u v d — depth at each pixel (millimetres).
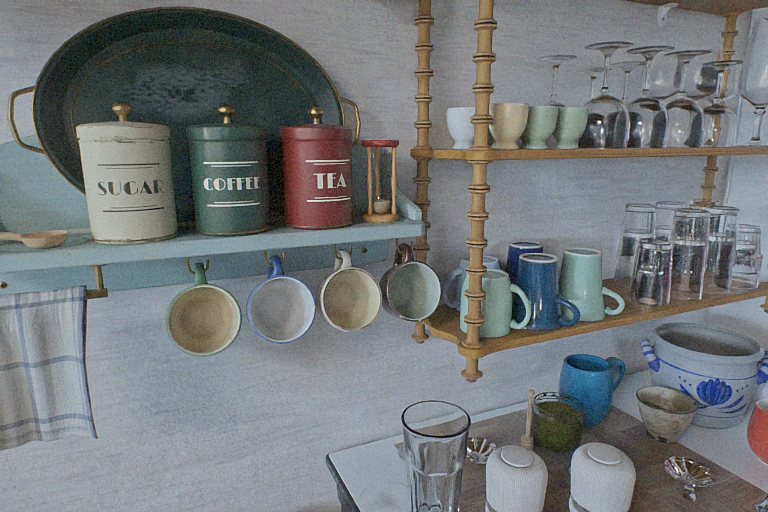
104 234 512
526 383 978
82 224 601
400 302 743
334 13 687
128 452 691
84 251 496
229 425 744
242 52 636
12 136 568
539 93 852
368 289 695
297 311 672
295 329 653
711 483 721
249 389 745
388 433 867
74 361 515
